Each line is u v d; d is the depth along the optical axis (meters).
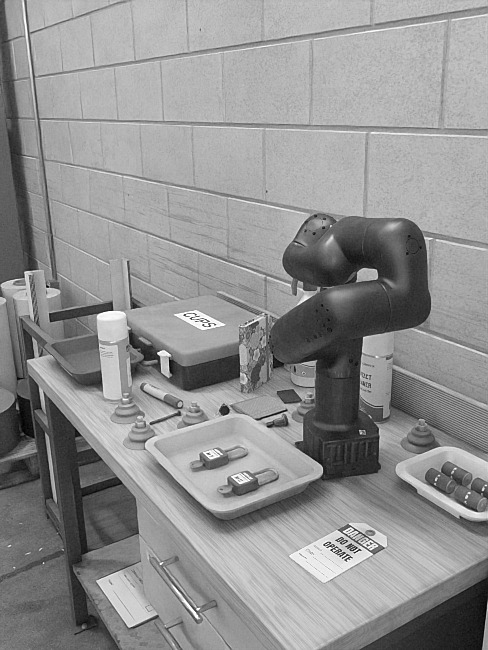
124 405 1.410
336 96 1.516
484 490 1.095
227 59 1.865
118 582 1.856
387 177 1.426
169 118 2.226
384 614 0.871
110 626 1.704
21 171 3.952
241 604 0.904
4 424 2.727
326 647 0.824
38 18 3.176
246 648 0.965
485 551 0.983
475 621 1.122
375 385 1.349
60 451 1.824
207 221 2.135
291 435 1.336
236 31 1.802
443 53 1.247
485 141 1.203
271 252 1.855
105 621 1.727
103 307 2.435
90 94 2.791
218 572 0.952
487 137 1.199
